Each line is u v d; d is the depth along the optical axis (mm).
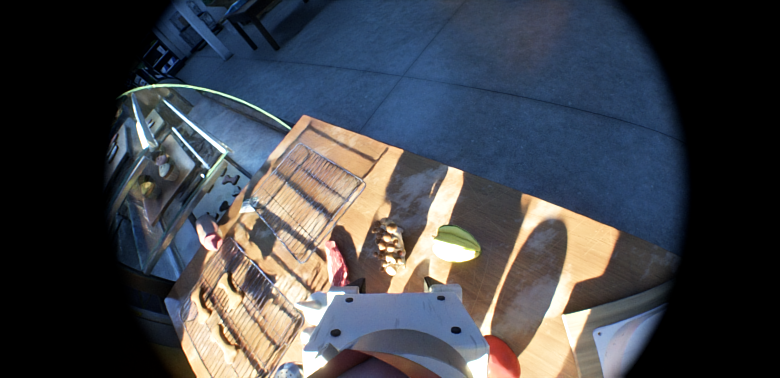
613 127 1344
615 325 305
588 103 1473
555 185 1322
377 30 2838
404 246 495
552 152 1415
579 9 1900
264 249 621
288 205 664
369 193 588
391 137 1923
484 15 2281
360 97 2307
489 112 1709
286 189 697
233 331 538
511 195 468
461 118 1770
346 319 166
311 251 567
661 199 1080
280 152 792
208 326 537
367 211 566
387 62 2431
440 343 110
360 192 562
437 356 98
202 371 513
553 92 1603
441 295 205
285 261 580
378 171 610
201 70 5024
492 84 1821
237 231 690
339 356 79
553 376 318
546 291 375
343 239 553
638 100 1355
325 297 350
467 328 151
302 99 2666
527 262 405
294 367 355
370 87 2327
